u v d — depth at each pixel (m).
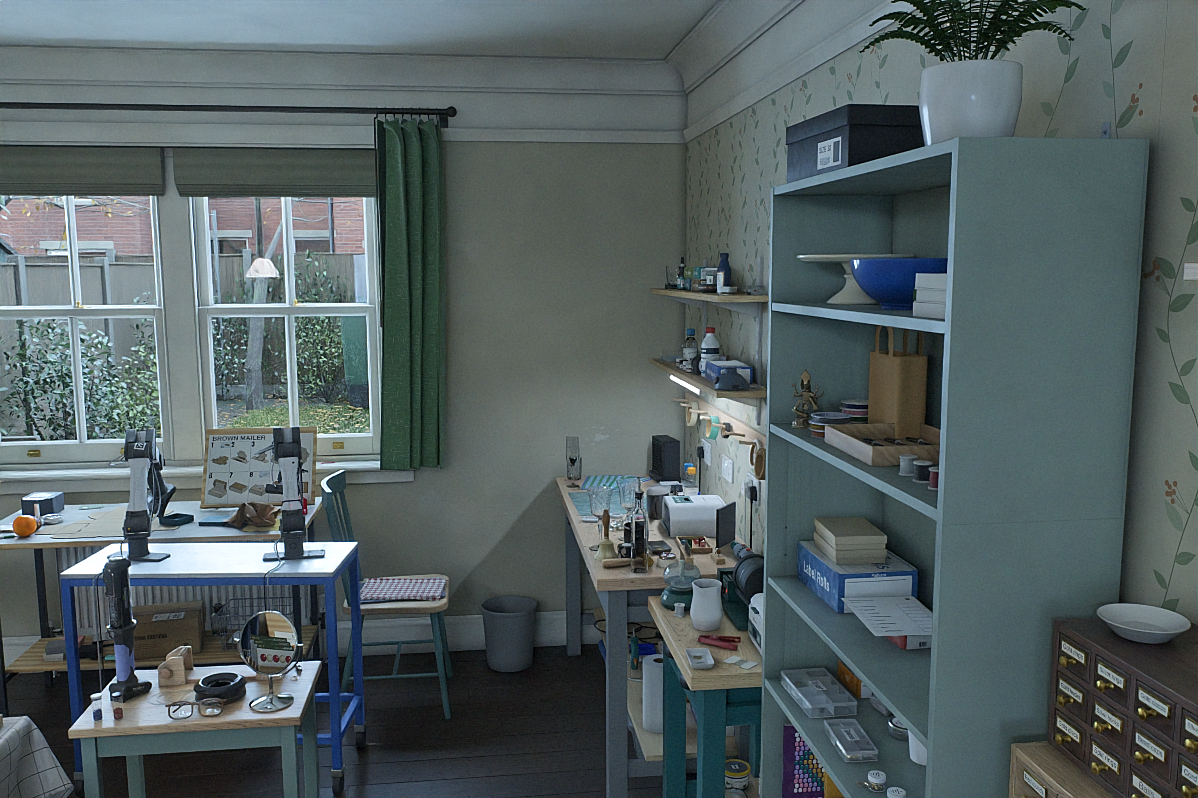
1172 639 1.276
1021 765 1.365
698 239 4.222
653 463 4.443
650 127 4.387
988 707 1.472
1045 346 1.408
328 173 4.258
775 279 2.207
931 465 1.762
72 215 4.281
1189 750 1.089
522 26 3.650
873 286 1.774
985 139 1.357
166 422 4.381
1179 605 1.377
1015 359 1.404
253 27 3.646
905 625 1.846
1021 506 1.435
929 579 2.079
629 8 3.404
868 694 2.219
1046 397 1.418
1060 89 1.627
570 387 4.495
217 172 4.201
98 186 4.158
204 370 4.372
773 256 2.200
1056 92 1.638
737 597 2.910
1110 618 1.331
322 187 4.271
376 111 4.090
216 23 3.584
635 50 4.061
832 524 2.182
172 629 3.946
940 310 1.475
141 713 2.343
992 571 1.443
